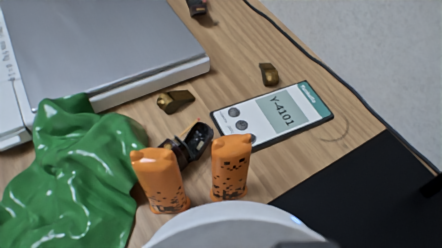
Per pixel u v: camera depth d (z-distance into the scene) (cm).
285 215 11.9
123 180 27.8
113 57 36.8
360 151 36.4
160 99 36.4
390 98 39.3
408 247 30.4
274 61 45.3
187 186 32.8
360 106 42.2
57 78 34.0
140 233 29.5
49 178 31.0
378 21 35.9
